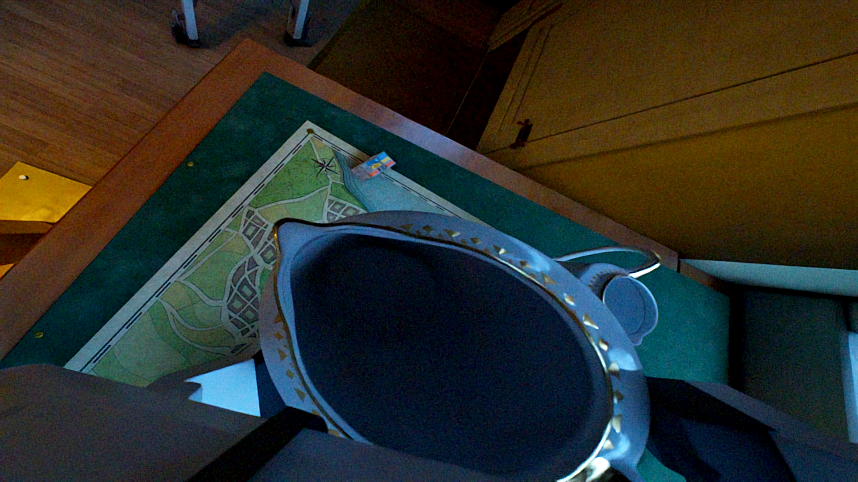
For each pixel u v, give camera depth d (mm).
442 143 313
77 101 836
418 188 288
